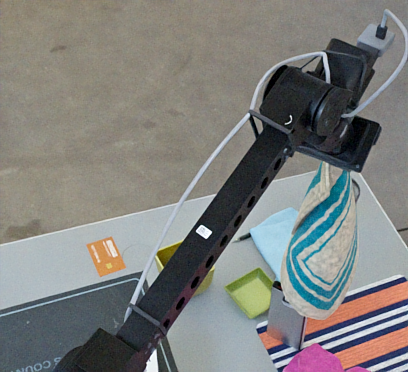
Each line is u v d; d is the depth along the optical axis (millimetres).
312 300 1296
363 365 1394
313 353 1383
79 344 1415
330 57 954
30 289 1498
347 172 1160
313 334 1434
